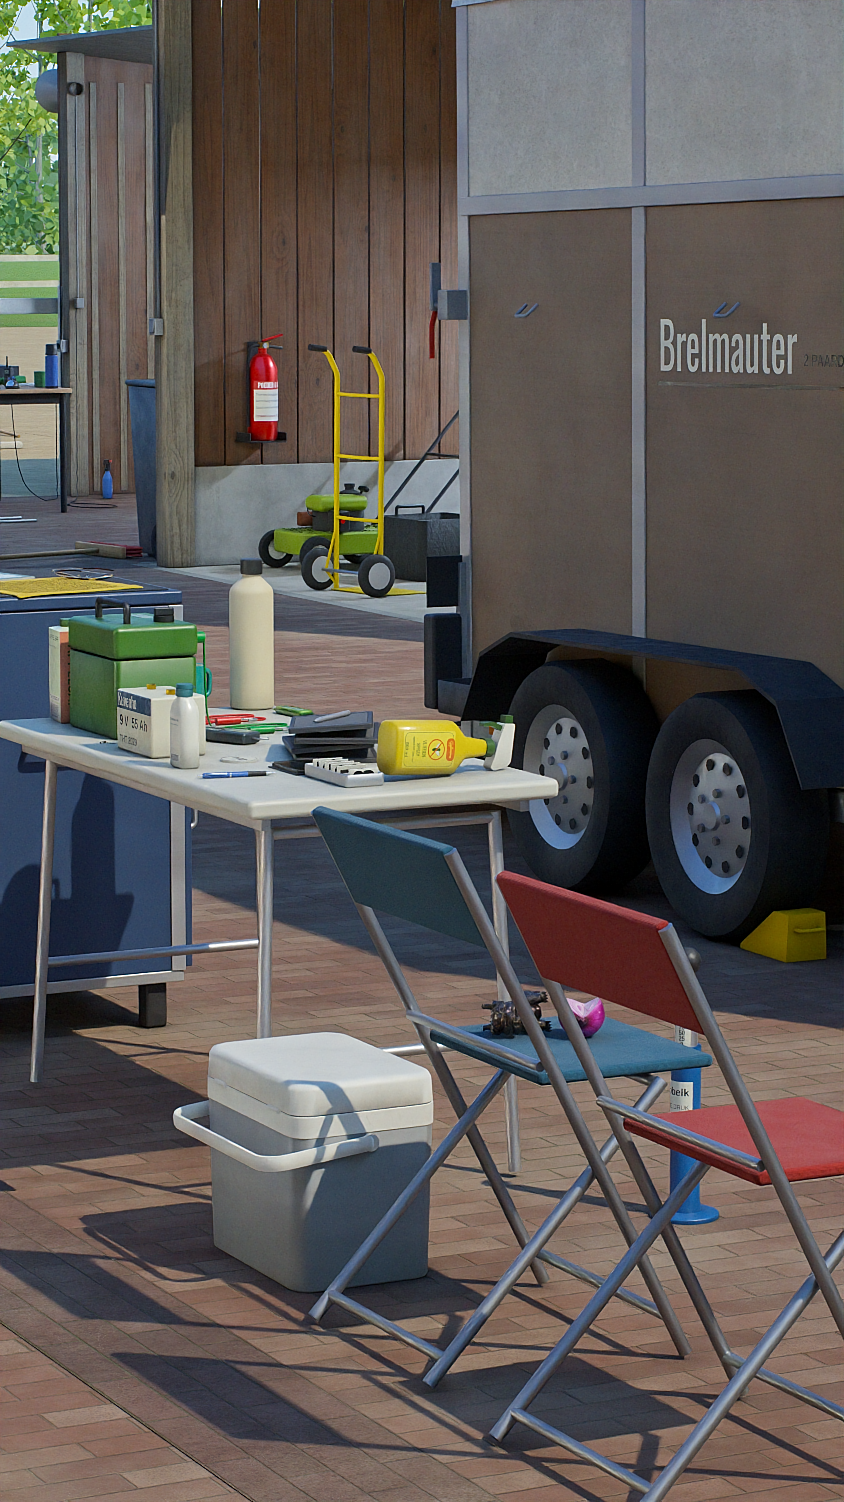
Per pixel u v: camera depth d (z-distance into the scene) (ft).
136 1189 22.055
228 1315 19.496
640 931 16.027
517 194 32.960
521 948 29.476
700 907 29.811
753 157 29.589
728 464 30.191
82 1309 19.584
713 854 29.778
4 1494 16.731
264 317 63.086
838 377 28.715
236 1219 20.509
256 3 62.346
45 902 24.463
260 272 63.019
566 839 31.891
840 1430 17.638
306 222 63.229
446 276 64.528
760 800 28.912
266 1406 17.972
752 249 29.683
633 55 31.080
